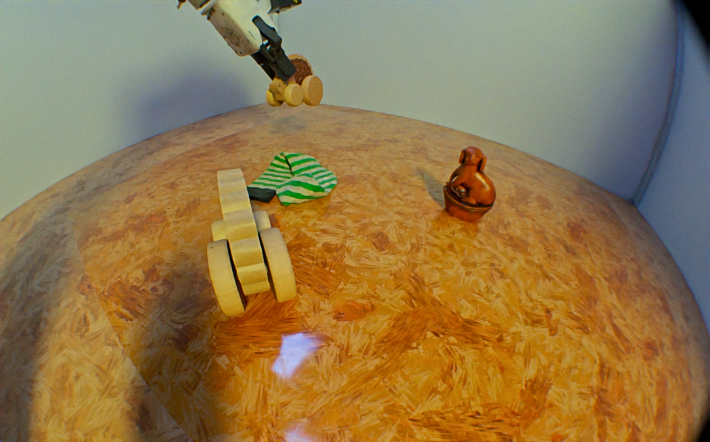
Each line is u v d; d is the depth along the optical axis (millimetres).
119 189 374
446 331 177
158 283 210
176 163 456
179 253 244
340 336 177
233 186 159
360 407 135
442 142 591
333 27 760
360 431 122
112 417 107
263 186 348
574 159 533
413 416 127
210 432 116
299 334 178
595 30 277
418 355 162
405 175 405
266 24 266
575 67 391
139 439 101
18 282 179
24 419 70
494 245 261
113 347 151
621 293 179
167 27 529
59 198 366
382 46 718
